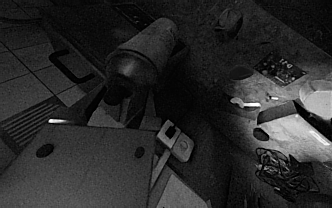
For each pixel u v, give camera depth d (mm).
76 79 270
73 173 61
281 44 354
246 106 496
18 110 402
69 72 273
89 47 289
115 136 80
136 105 382
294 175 511
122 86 117
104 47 307
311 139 378
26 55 512
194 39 487
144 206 62
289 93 408
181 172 490
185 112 671
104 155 71
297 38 330
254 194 520
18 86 440
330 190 516
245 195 504
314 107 338
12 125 377
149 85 139
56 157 63
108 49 309
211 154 587
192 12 438
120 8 443
